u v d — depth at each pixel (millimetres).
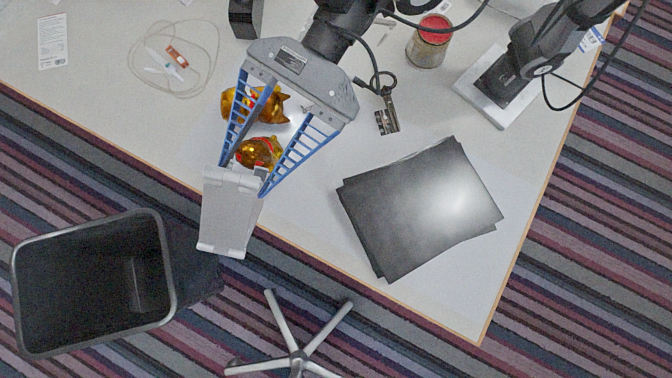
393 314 1306
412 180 607
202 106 687
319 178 655
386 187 605
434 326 1297
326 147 668
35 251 914
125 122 680
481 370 1264
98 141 1450
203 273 1124
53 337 904
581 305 1310
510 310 1307
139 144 670
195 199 1398
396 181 607
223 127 676
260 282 1330
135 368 1265
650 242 1360
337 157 664
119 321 1163
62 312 958
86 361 1270
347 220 638
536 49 533
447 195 602
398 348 1280
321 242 631
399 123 678
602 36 721
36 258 921
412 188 604
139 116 683
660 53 1537
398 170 611
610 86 1502
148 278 1331
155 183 1412
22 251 877
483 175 656
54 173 1420
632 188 1406
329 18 374
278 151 617
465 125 678
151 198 1398
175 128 677
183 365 1268
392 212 595
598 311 1305
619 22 1570
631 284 1326
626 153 1438
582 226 1373
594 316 1302
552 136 673
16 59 710
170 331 1292
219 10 733
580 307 1309
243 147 552
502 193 649
